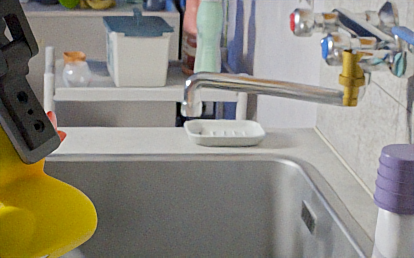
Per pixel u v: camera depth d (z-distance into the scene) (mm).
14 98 471
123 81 2179
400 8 1247
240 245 1527
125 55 2159
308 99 1213
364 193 1366
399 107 1254
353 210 1302
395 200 797
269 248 1530
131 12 2705
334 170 1456
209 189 1495
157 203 1489
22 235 467
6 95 469
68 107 2755
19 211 473
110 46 2230
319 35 1667
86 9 2724
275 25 1999
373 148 1359
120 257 1503
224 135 1573
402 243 800
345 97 1071
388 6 1266
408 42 1022
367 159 1386
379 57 1056
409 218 803
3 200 485
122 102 2774
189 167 1482
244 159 1493
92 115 2772
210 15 2122
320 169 1458
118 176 1469
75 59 2266
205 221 1508
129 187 1476
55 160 1450
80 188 1465
